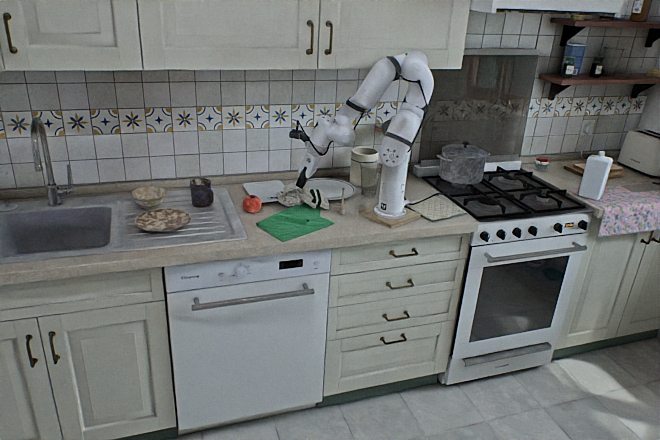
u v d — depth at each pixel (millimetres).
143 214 2012
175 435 2219
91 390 1935
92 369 1901
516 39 2550
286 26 1871
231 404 2153
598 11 2091
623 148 2877
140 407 2034
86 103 2066
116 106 2105
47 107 2028
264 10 1826
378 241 2019
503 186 2564
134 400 2012
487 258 2258
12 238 2027
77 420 1967
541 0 1992
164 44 1773
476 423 2384
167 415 2088
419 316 2311
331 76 2334
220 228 1978
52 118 2049
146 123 2168
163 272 1880
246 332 2031
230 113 2259
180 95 2165
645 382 2689
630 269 2623
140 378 1981
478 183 2584
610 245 2506
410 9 1988
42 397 1882
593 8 2077
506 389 2592
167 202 2166
